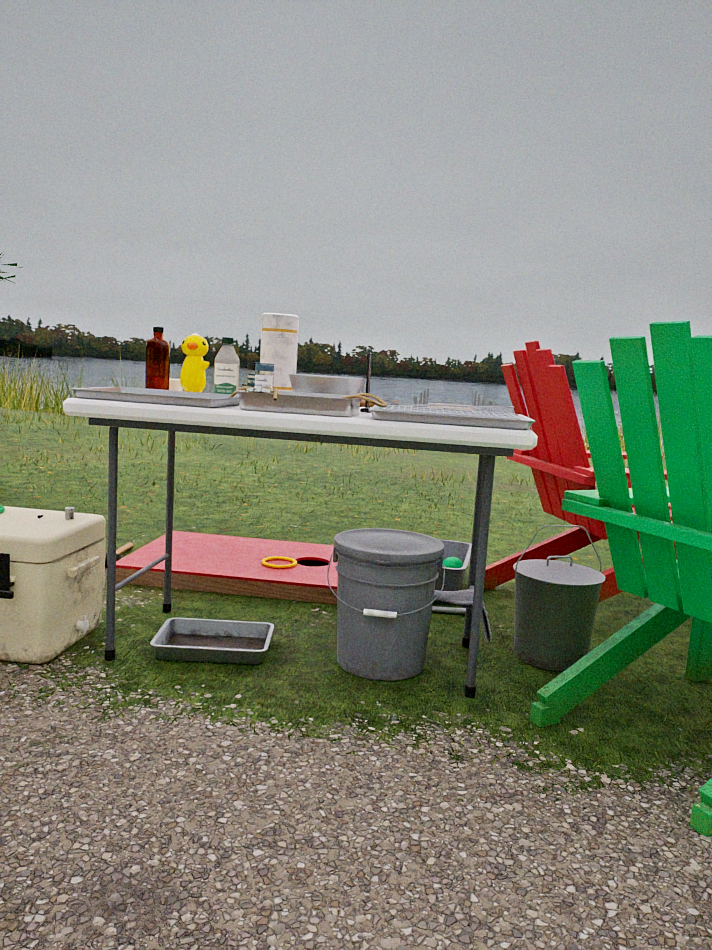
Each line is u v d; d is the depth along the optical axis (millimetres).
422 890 1226
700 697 2062
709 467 1532
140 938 1091
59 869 1224
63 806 1391
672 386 1547
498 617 2626
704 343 1434
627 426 1686
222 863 1261
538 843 1369
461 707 1902
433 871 1274
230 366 2136
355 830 1372
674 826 1451
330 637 2333
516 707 1923
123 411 1864
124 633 2261
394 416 1788
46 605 1969
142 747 1614
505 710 1890
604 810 1488
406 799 1480
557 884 1262
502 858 1320
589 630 2185
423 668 2120
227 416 1830
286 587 2671
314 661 2136
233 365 2139
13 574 1954
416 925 1149
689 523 1639
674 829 1441
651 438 1638
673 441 1596
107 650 2049
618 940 1147
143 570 2237
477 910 1189
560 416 2539
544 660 2178
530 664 2207
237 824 1368
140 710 1780
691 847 1389
